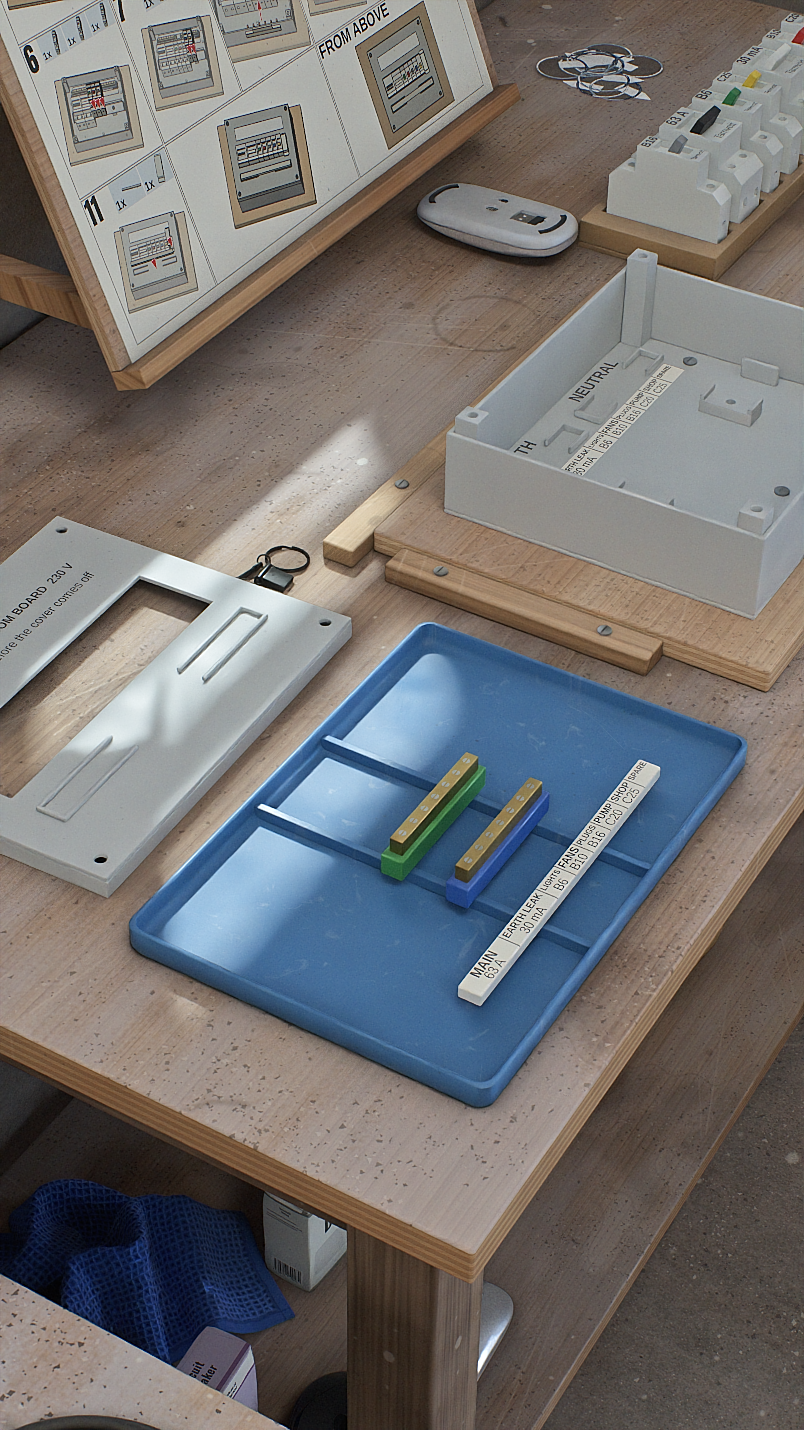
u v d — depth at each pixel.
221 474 1.373
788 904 2.049
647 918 1.097
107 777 1.144
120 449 1.392
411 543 1.298
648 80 1.789
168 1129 1.016
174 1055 1.027
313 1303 1.722
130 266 1.329
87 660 1.238
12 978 1.061
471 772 1.134
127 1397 0.906
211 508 1.346
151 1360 0.919
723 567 1.238
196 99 1.370
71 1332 0.928
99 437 1.401
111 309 1.318
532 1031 1.020
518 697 1.213
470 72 1.589
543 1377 1.676
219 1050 1.030
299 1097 1.010
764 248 1.590
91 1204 1.747
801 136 1.632
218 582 1.271
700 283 1.421
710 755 1.180
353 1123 0.999
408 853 1.094
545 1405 1.659
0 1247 1.752
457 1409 1.141
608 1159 1.829
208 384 1.448
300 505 1.350
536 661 1.217
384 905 1.095
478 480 1.294
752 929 2.025
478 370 1.465
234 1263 1.740
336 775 1.165
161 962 1.066
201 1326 1.683
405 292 1.538
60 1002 1.050
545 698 1.213
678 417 1.394
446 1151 0.988
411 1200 0.968
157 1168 1.816
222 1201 1.792
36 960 1.070
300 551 1.315
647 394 1.413
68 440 1.398
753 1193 2.059
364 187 1.499
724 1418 1.885
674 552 1.250
